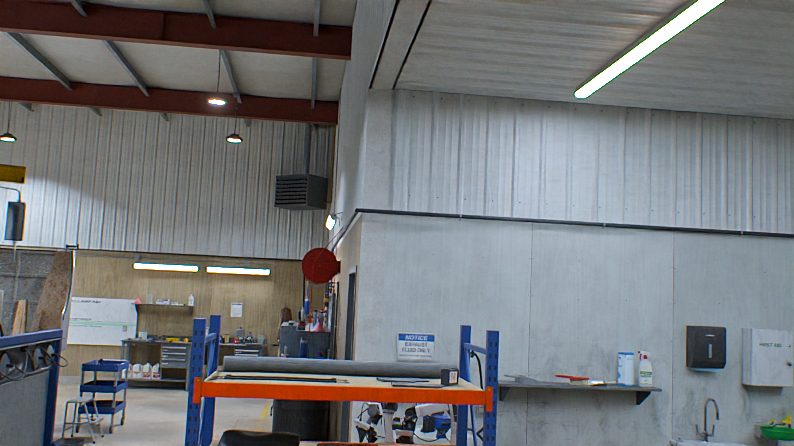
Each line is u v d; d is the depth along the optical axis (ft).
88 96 44.816
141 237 50.846
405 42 16.874
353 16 32.415
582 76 18.982
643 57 17.339
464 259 20.614
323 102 46.492
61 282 34.457
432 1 14.654
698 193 21.626
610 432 20.652
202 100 45.610
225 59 37.373
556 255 20.939
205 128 52.058
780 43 15.877
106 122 51.280
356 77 27.685
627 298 21.070
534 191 21.101
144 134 51.458
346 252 27.417
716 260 21.496
